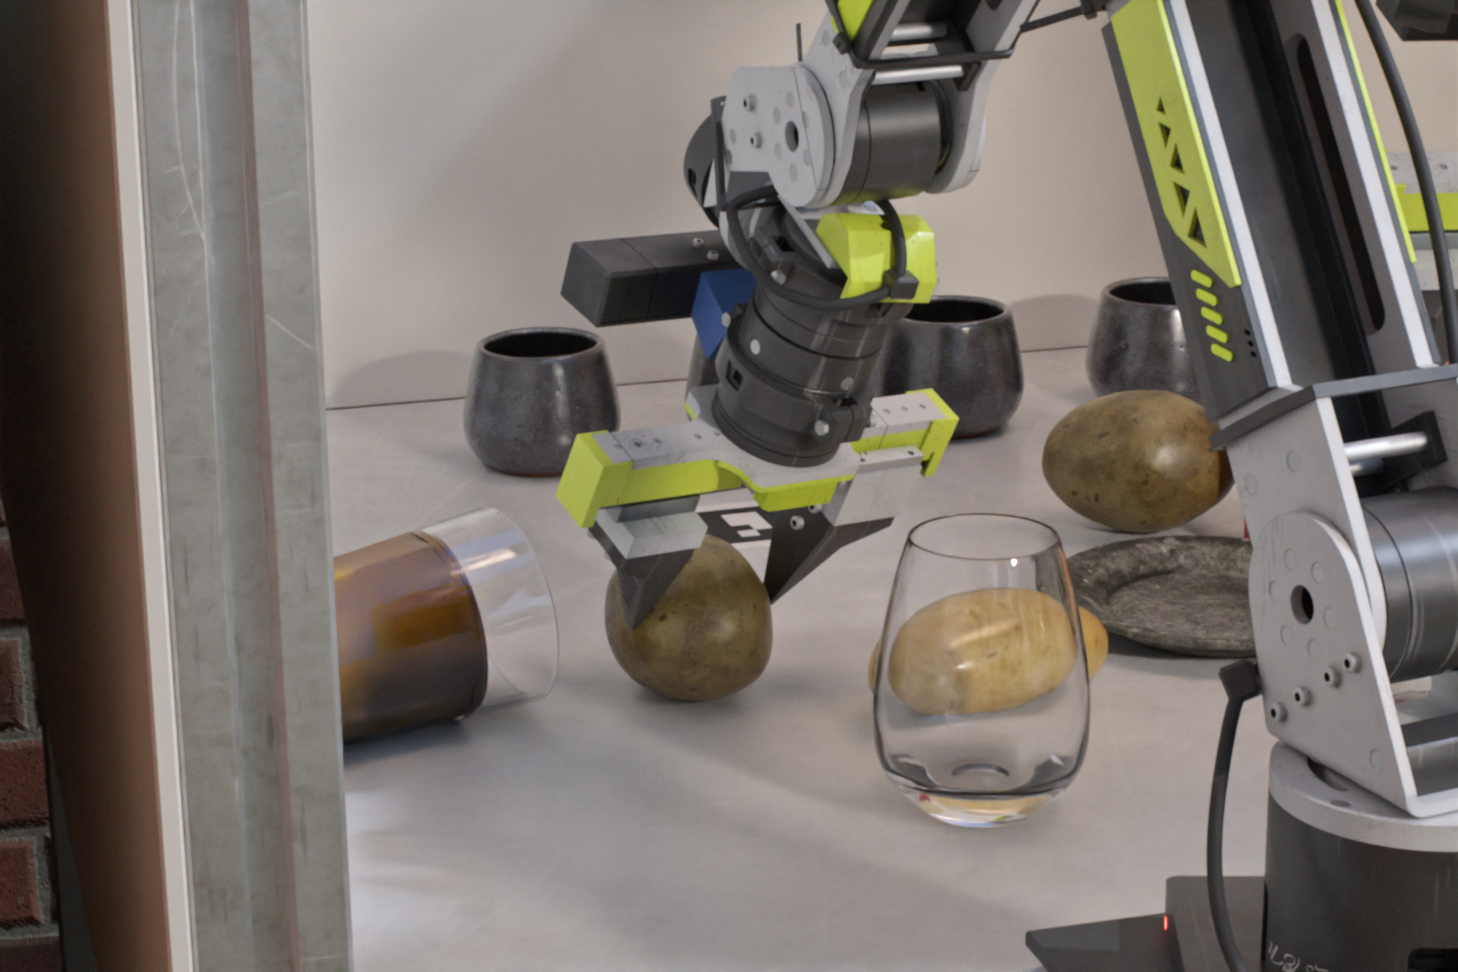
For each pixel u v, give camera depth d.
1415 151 1.001
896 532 1.622
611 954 1.152
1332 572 0.942
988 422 1.772
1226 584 1.515
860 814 1.273
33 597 1.393
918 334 1.760
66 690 1.171
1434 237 0.995
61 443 1.052
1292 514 0.957
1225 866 1.218
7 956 2.290
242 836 0.780
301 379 0.751
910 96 1.216
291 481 0.757
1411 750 0.928
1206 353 0.990
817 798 1.289
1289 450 0.962
